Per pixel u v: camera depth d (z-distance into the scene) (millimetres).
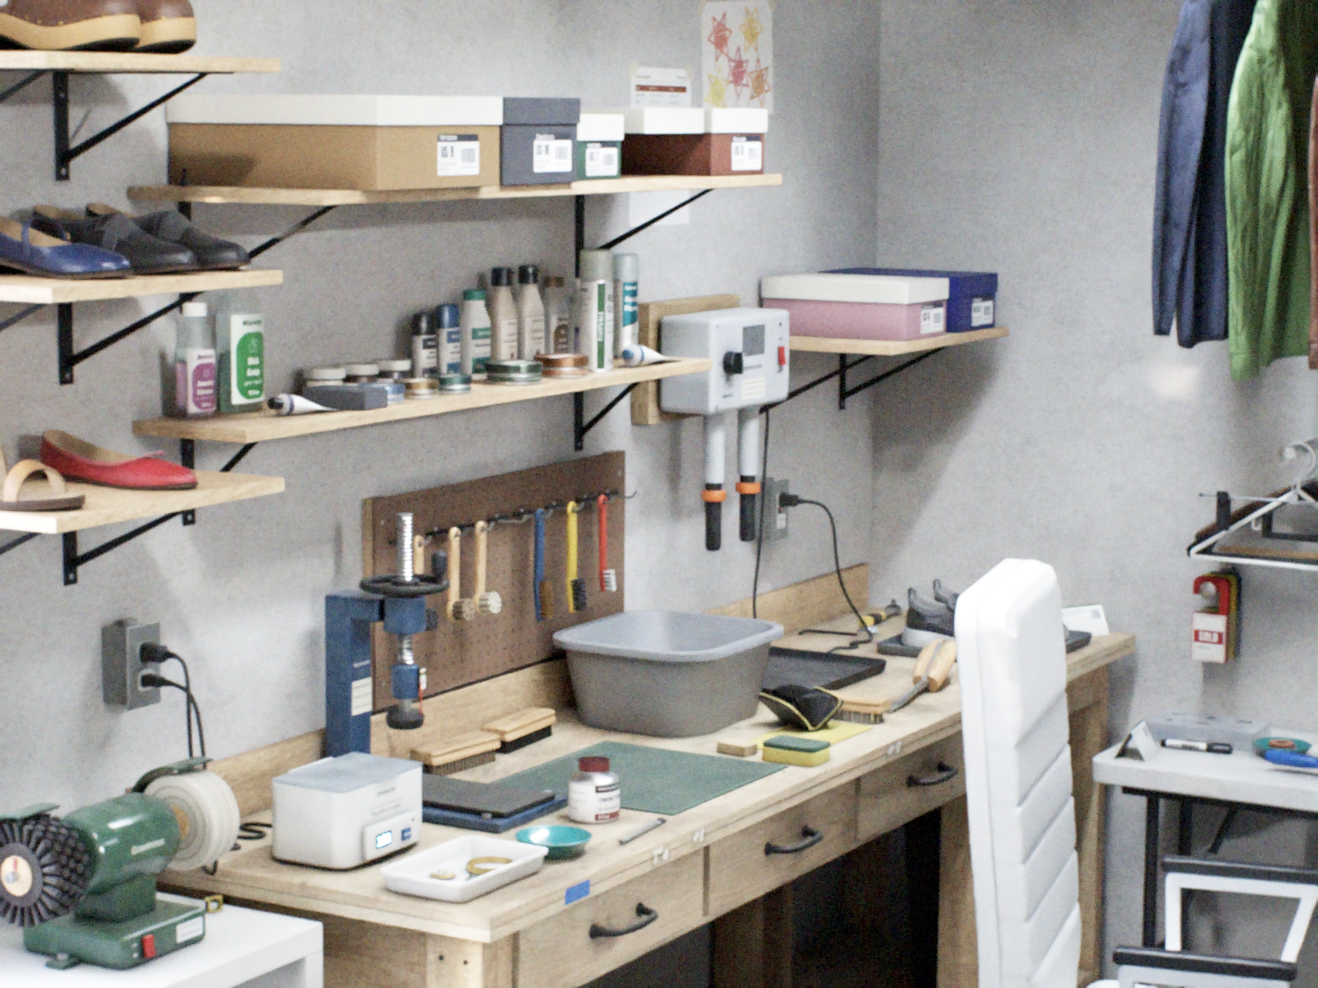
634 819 4163
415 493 4474
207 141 3892
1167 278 5001
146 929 3580
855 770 4581
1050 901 4561
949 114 5800
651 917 4003
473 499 4619
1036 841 4474
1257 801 5121
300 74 4181
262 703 4215
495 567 4692
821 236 5693
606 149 4365
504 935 3692
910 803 4849
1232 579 5538
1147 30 5568
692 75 5189
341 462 4342
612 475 4999
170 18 3480
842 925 6019
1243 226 4856
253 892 3855
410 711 4244
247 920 3774
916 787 4866
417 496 4480
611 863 3921
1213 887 4788
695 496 5320
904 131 5855
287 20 4145
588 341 4660
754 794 4319
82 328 3810
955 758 5002
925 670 5095
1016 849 4365
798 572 5716
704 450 5121
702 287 5284
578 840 3992
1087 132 5655
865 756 4607
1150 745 5325
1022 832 4367
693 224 5236
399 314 4445
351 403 4059
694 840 4121
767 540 5588
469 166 3938
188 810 3728
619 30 4957
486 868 3838
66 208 3765
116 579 3909
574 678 4779
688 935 5425
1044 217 5721
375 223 4372
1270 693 5593
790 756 4510
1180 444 5629
